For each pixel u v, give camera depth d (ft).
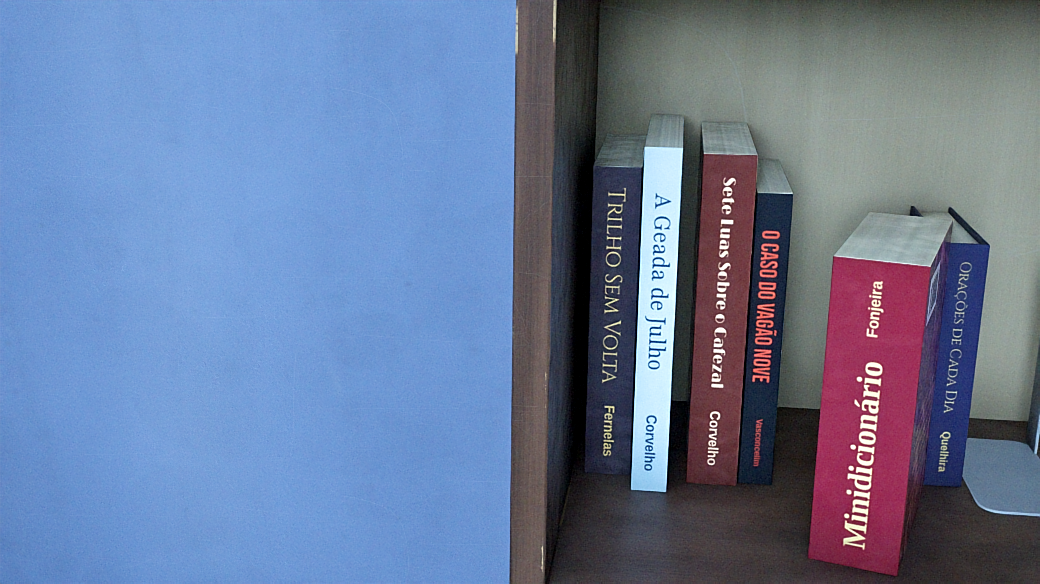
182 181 2.876
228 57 2.781
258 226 2.881
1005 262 2.642
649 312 2.258
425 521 3.030
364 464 3.011
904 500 2.004
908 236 2.092
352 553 3.082
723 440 2.357
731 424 2.347
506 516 2.997
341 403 2.975
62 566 3.209
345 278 2.887
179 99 2.823
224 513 3.101
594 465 2.425
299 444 3.020
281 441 3.024
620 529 2.198
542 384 1.893
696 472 2.383
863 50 2.564
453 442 2.963
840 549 2.071
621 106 2.662
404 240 2.842
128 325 2.995
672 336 2.264
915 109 2.582
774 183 2.324
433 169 2.787
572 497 2.323
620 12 2.609
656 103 2.651
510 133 2.741
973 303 2.288
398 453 2.990
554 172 1.824
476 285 2.848
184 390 3.023
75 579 3.214
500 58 2.699
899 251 1.987
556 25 1.751
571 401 2.365
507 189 2.776
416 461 2.990
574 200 2.209
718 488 2.370
